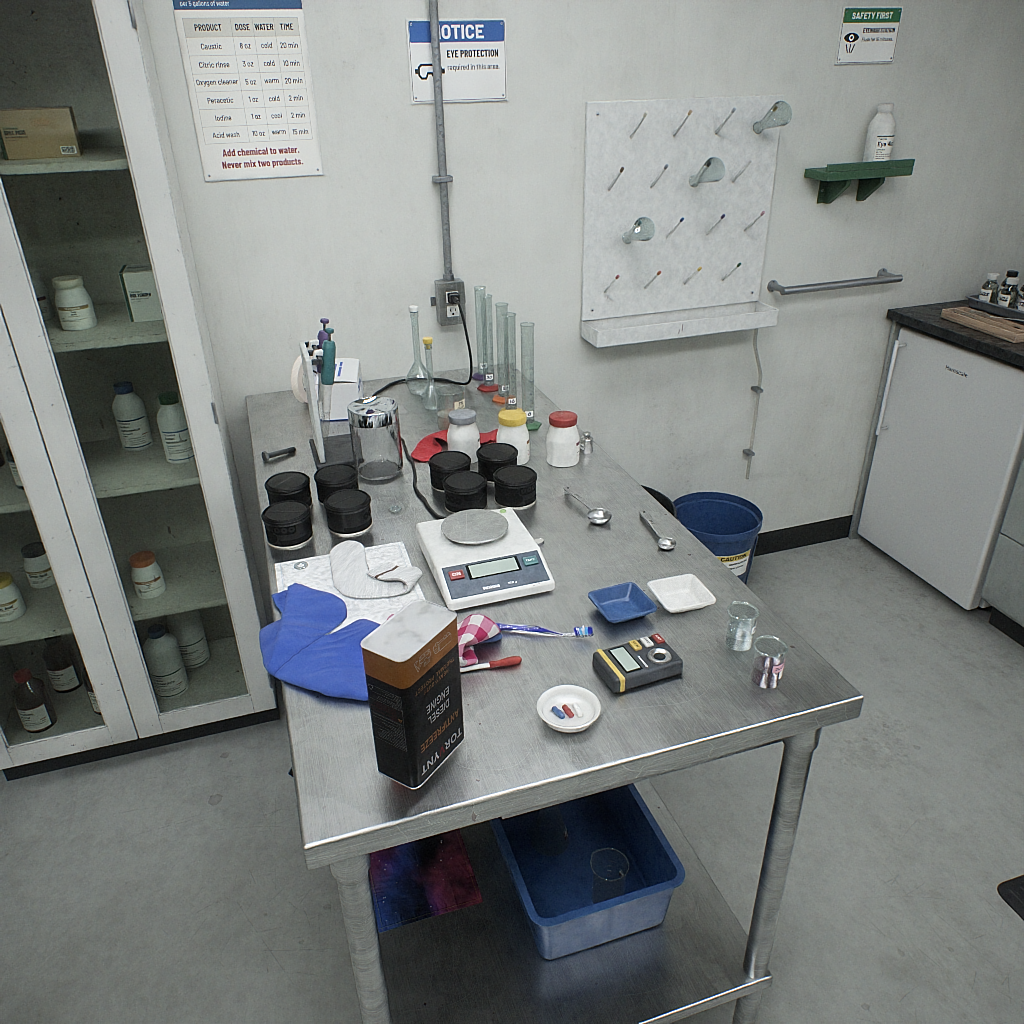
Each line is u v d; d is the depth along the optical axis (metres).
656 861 1.567
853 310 2.725
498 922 1.557
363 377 2.305
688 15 2.137
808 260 2.584
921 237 2.678
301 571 1.425
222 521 1.970
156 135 1.573
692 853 1.683
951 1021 1.592
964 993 1.639
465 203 2.177
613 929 1.495
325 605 1.297
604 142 2.202
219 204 1.996
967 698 2.389
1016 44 2.470
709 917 1.557
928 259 2.726
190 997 1.666
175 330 1.743
